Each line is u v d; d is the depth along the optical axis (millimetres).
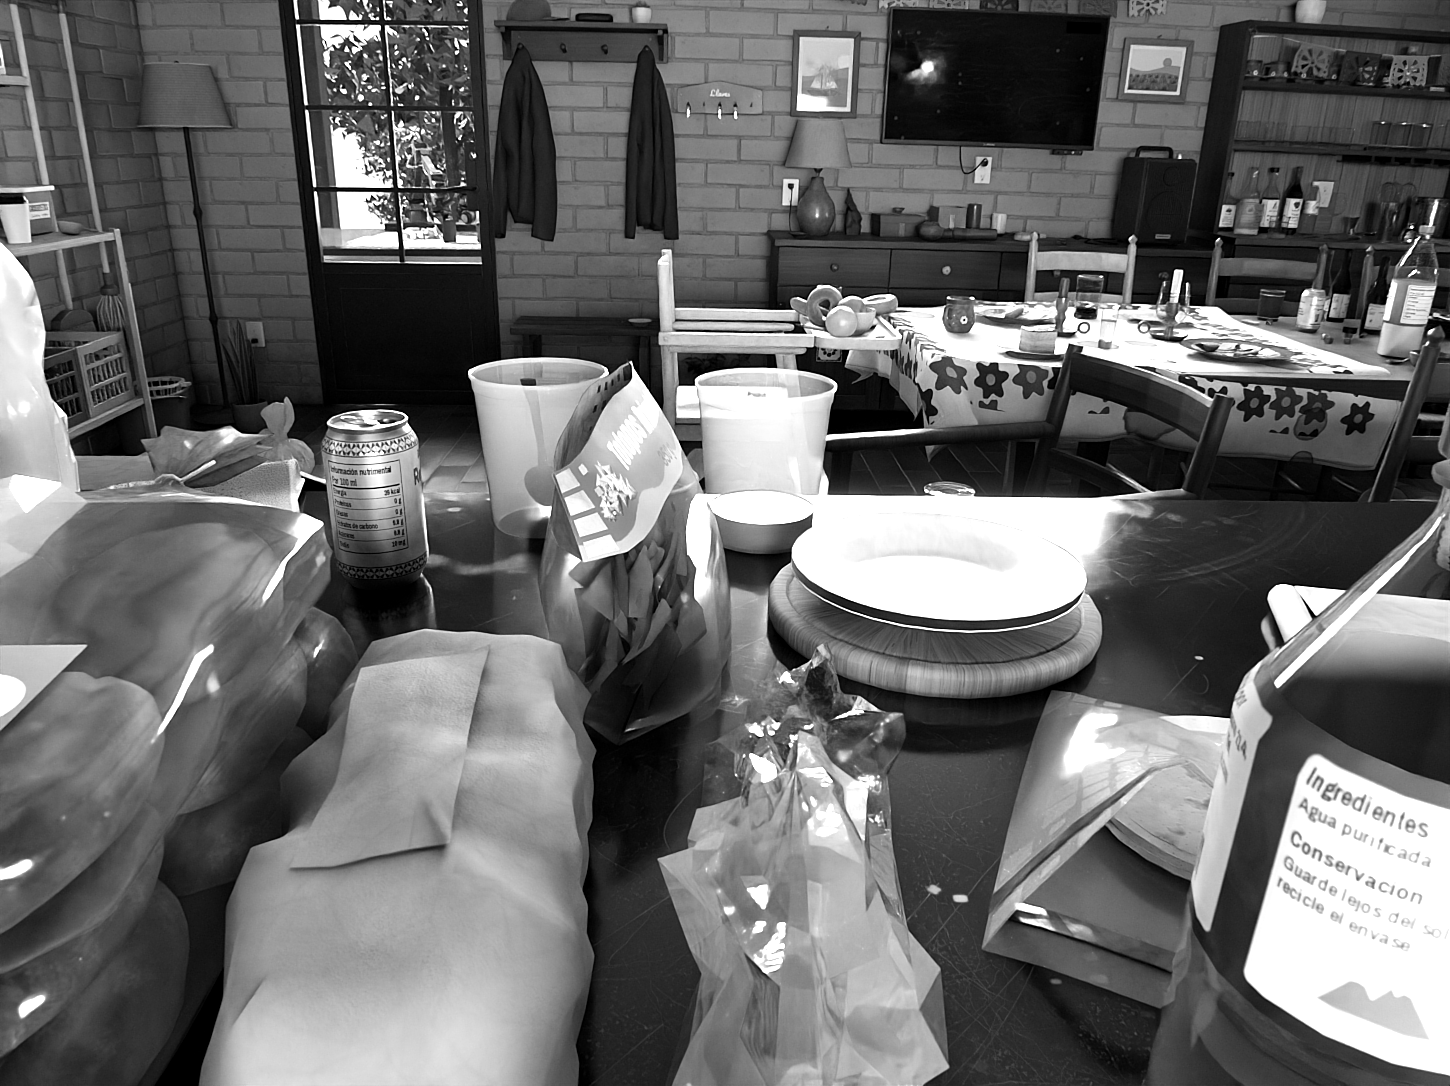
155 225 4530
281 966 283
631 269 4798
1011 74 4468
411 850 316
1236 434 2411
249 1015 271
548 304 4844
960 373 2323
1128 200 4533
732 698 616
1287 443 2433
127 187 4292
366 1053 271
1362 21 4500
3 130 3483
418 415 4845
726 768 547
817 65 4493
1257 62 4388
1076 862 479
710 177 4660
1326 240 4405
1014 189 4726
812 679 640
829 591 649
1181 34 4501
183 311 4791
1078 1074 367
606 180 4650
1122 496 1820
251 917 299
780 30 4444
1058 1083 364
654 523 570
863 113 4582
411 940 292
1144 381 2047
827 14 4429
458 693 407
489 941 290
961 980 409
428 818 322
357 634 683
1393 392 2393
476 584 764
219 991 393
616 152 4606
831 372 4555
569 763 386
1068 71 4471
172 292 4698
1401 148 4693
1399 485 2653
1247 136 4654
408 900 302
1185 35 4503
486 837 337
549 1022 297
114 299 4034
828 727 588
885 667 622
